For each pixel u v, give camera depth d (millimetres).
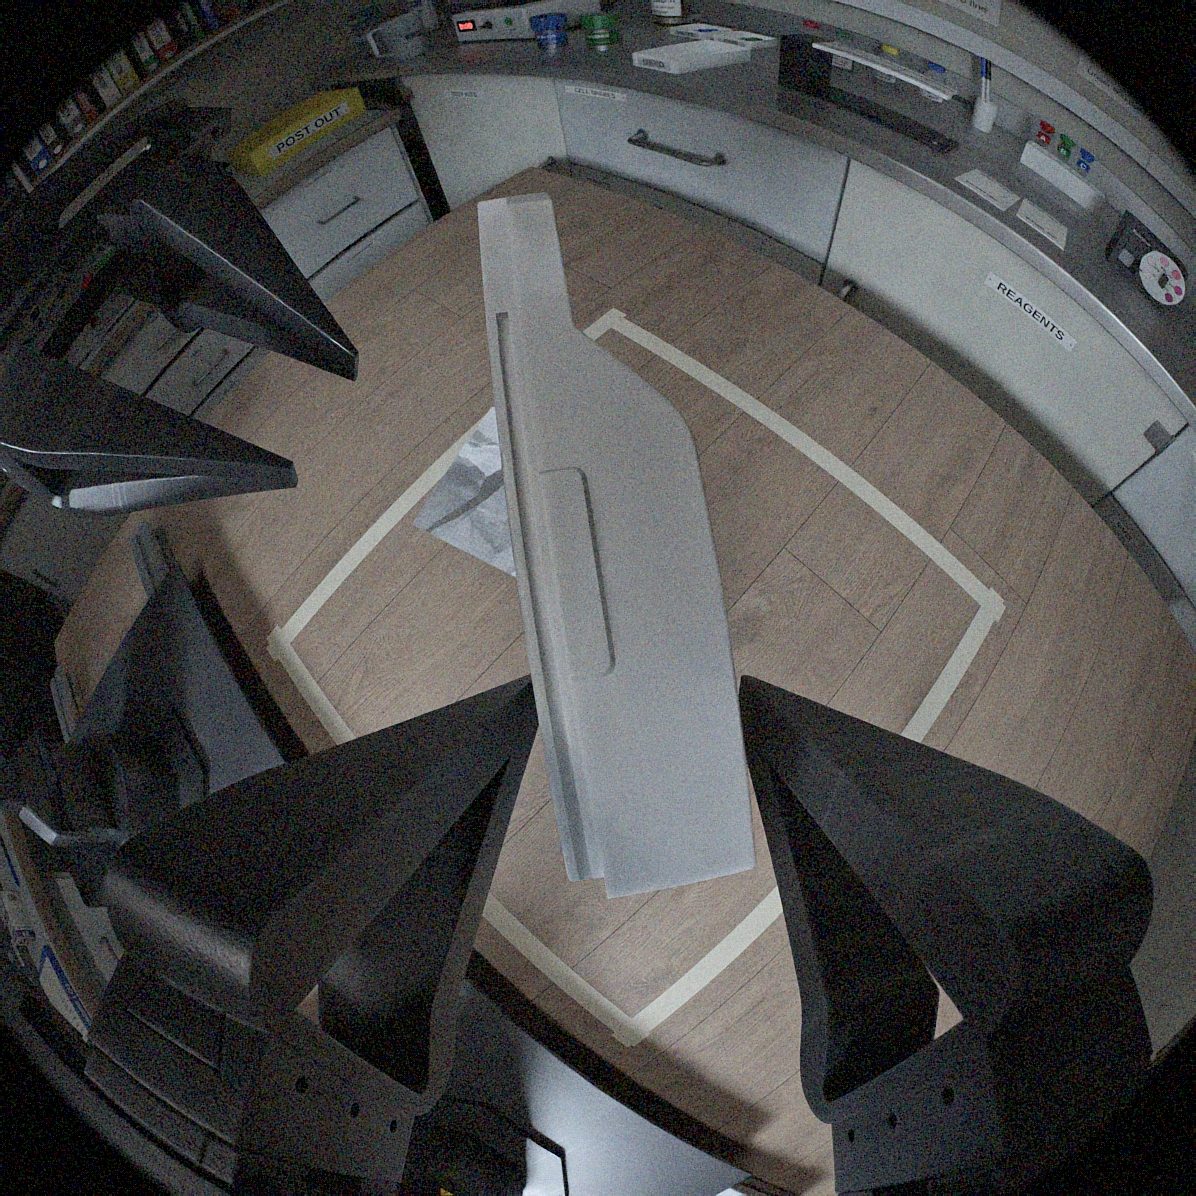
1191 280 349
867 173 486
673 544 76
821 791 59
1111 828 333
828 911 60
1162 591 518
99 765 333
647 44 612
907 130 443
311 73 883
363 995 53
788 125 480
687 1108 319
